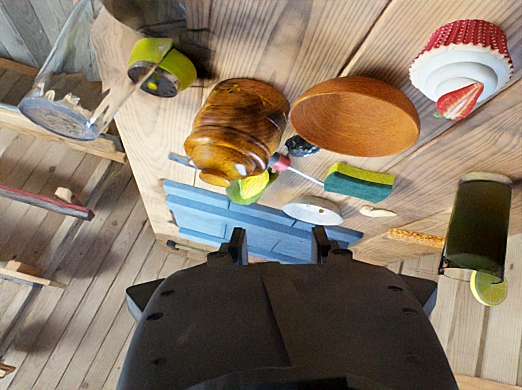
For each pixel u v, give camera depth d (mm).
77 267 1895
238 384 85
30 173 2010
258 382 85
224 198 854
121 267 1937
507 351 605
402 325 129
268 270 171
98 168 2031
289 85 434
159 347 120
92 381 1743
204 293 152
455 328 751
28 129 1951
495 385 589
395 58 356
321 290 151
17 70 2186
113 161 2092
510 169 481
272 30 362
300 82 424
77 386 1726
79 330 1803
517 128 406
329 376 85
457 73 285
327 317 130
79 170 2065
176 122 588
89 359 1770
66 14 1702
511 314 629
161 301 150
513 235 700
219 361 110
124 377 111
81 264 1909
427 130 448
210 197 852
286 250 1160
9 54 2149
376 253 1002
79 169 2069
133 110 587
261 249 1221
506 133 418
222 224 1055
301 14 336
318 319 129
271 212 854
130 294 186
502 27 299
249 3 339
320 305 138
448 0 289
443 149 477
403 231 775
